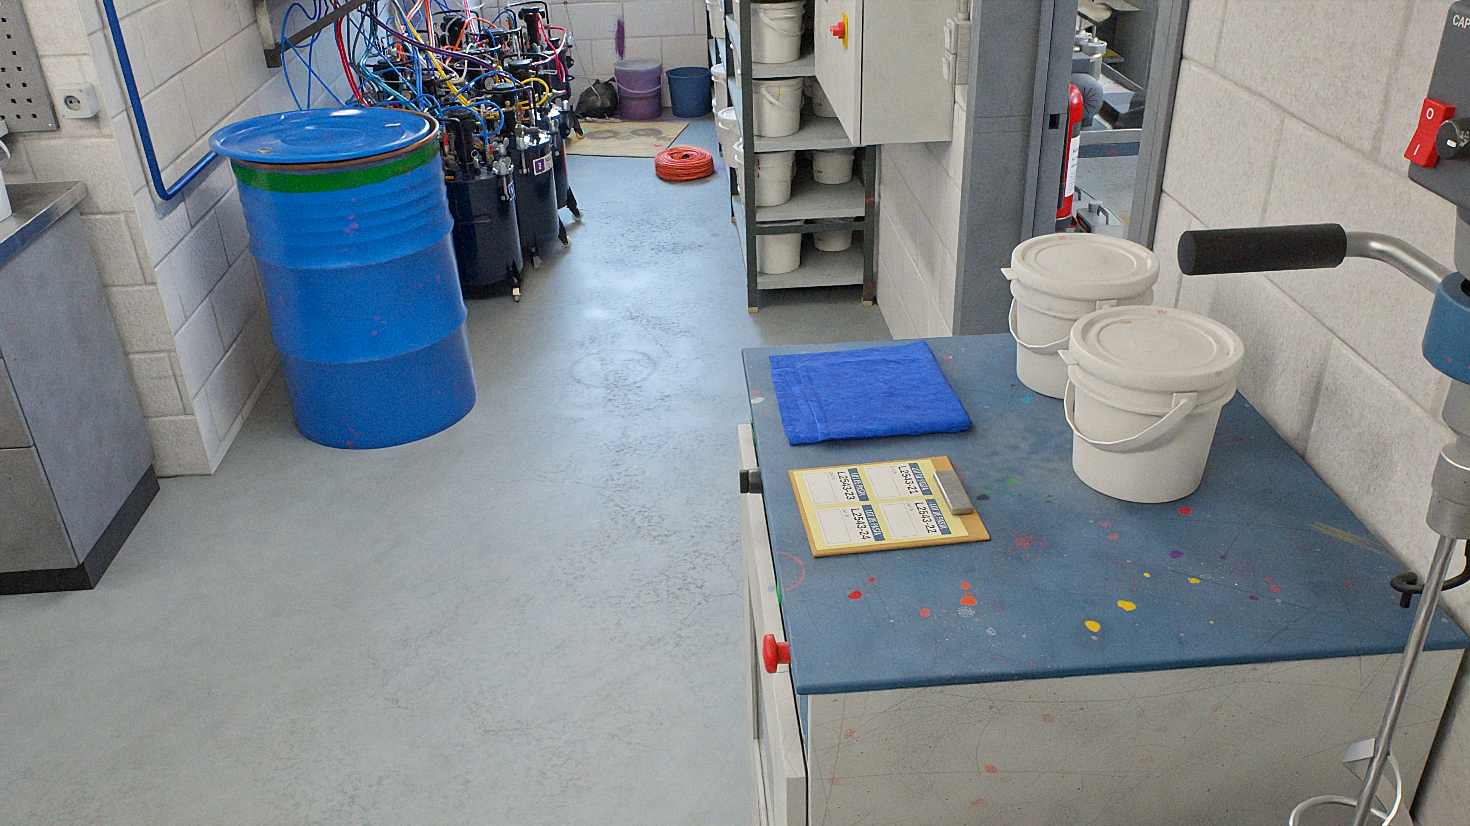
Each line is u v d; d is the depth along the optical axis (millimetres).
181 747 2513
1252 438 1430
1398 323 1223
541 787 2386
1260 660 1097
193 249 3437
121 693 2666
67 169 3024
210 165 3602
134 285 3189
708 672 2670
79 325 2996
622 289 4607
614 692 2622
